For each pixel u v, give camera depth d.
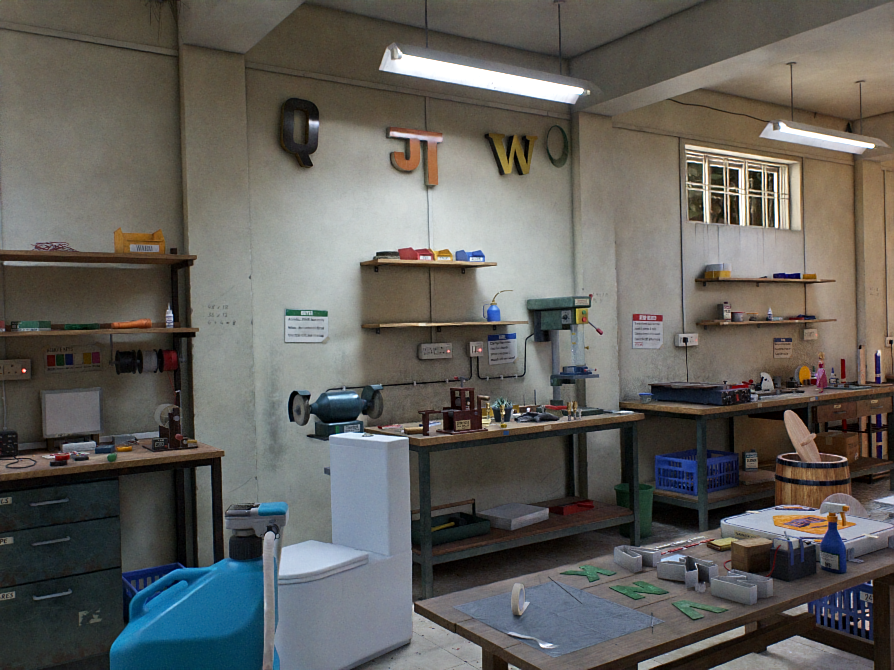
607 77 4.960
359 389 4.395
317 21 4.268
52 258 3.368
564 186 5.218
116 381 3.707
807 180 6.692
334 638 3.080
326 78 4.281
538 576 2.669
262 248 4.095
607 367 5.312
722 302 6.084
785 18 3.946
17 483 2.933
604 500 5.291
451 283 4.730
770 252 6.412
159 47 3.807
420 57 3.693
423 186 4.627
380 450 3.318
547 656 2.022
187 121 3.811
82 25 3.635
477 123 4.839
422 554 3.951
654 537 4.998
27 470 2.943
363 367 4.409
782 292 6.496
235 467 3.932
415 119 4.599
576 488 5.263
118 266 3.714
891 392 6.130
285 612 2.984
